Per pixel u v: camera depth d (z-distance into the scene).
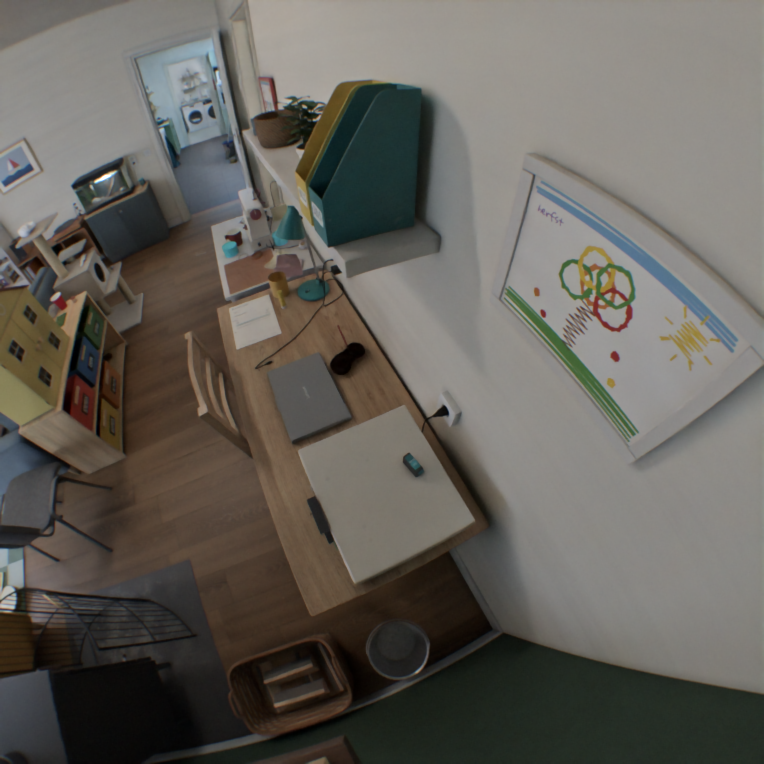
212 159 5.179
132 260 3.181
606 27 0.171
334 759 0.412
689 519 0.313
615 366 0.361
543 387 0.538
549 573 0.716
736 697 0.213
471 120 0.409
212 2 1.755
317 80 0.805
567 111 0.272
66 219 2.680
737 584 0.242
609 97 0.219
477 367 0.725
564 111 0.275
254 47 1.249
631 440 0.372
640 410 0.343
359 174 0.521
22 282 2.781
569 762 0.315
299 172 0.636
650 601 0.401
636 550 0.420
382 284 1.063
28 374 1.138
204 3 1.731
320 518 0.791
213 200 3.913
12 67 1.235
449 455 1.099
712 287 0.204
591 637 0.595
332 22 0.560
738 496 0.240
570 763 0.311
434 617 1.377
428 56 0.399
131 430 1.945
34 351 1.220
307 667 1.130
